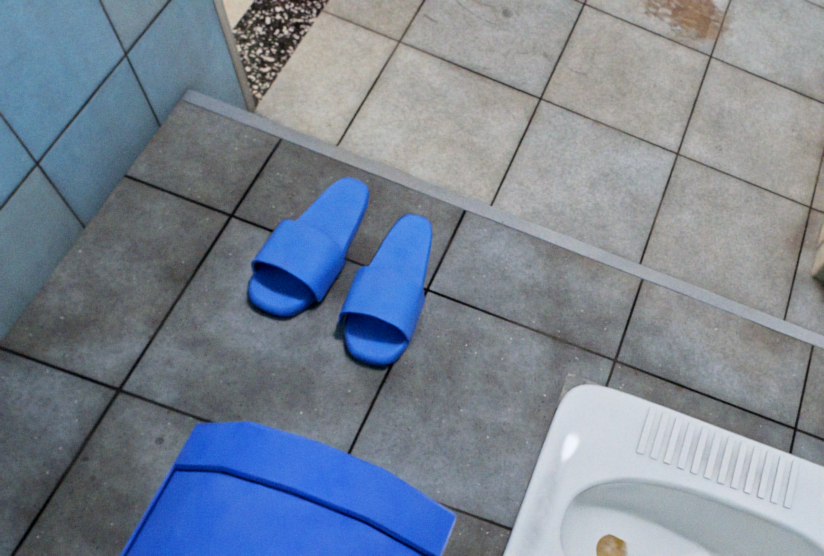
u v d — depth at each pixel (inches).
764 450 42.64
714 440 42.07
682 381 43.68
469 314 42.37
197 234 40.69
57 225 37.51
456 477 38.86
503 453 39.85
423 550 23.43
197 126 43.05
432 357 40.97
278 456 21.35
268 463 21.26
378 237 42.92
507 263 44.07
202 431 23.24
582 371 42.56
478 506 38.56
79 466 35.30
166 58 40.99
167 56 41.01
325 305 40.76
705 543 44.61
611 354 43.34
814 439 44.13
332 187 42.60
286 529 20.64
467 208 44.79
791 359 45.81
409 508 22.86
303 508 20.97
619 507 42.73
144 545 21.63
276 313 39.50
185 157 42.19
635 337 44.08
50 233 37.24
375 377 39.89
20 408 35.67
